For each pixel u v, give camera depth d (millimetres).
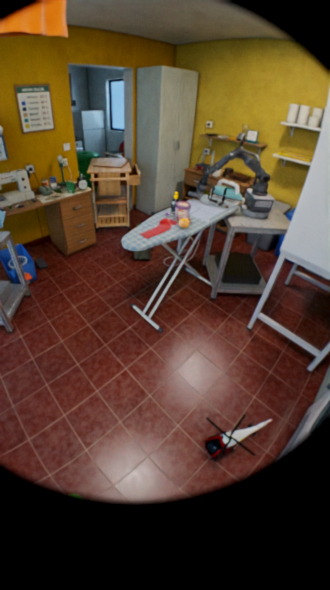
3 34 596
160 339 1807
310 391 1382
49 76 2197
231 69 2602
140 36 2613
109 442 1203
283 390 1417
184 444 1189
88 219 2668
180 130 3174
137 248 1359
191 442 1197
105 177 2781
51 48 2072
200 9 1599
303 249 1295
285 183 2665
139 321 1954
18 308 2055
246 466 1044
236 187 1954
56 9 627
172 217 1688
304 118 2066
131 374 1567
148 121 2996
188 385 1494
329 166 1041
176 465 1094
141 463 1109
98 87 4629
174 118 3001
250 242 2967
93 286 2312
